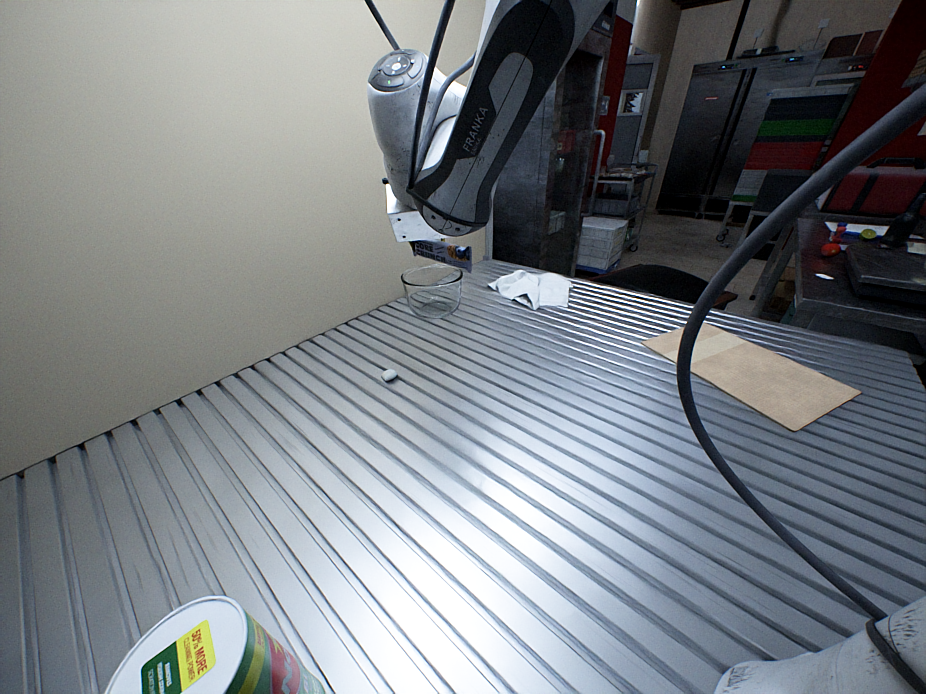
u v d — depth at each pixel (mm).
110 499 459
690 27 4986
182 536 413
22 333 462
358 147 743
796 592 344
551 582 369
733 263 147
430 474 476
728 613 331
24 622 345
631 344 741
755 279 3262
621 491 445
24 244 439
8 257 432
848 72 3873
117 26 438
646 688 289
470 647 320
